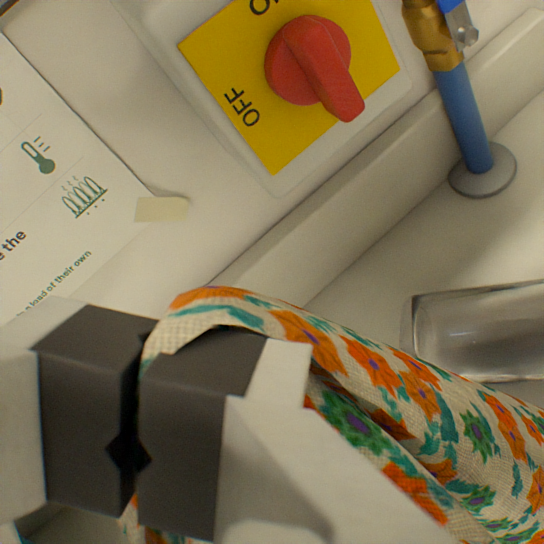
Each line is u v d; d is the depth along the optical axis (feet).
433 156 1.437
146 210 1.133
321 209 1.321
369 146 1.371
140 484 0.169
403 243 1.456
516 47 1.403
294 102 0.867
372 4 0.888
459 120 1.303
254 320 0.211
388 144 1.350
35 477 0.166
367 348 0.286
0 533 0.972
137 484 0.169
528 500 0.357
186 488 0.167
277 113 0.899
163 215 1.161
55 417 0.166
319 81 0.808
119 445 0.175
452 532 0.215
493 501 0.334
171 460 0.166
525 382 1.126
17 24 0.829
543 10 1.490
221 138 0.988
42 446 0.168
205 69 0.794
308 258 1.377
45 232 1.030
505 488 0.335
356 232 1.423
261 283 1.334
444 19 1.082
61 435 0.167
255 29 0.803
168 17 0.733
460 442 0.301
